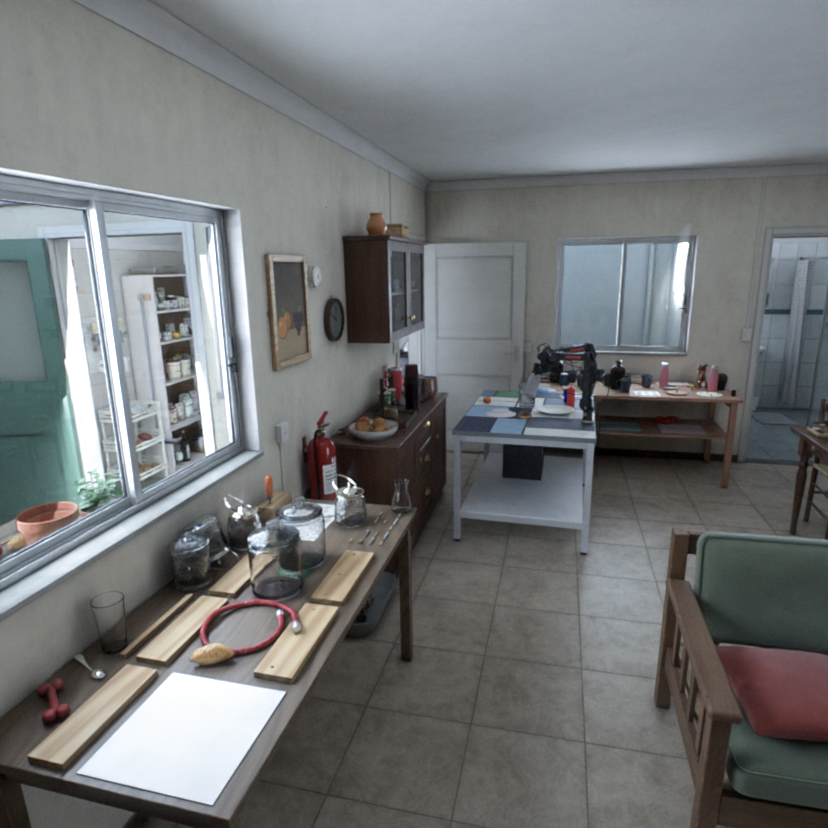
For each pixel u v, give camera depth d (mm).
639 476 5163
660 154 4277
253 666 1597
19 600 1455
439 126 3346
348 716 2438
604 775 2129
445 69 2383
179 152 2008
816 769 1627
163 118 1919
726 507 4469
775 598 2110
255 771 1258
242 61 2229
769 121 3309
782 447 5903
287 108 2746
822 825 1641
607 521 4265
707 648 1869
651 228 5181
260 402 2646
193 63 2047
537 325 5626
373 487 3360
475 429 3809
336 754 2245
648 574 3521
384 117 3128
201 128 2123
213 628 1771
